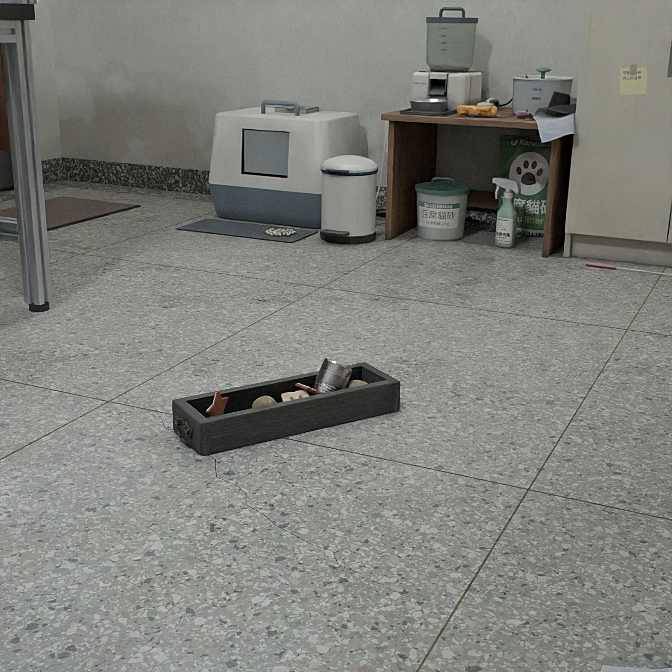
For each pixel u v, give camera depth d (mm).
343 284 2784
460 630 1227
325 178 3246
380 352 2228
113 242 3243
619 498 1570
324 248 3207
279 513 1505
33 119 2358
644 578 1348
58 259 3012
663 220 2958
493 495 1572
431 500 1553
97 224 3510
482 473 1647
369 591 1306
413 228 3527
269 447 1733
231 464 1666
